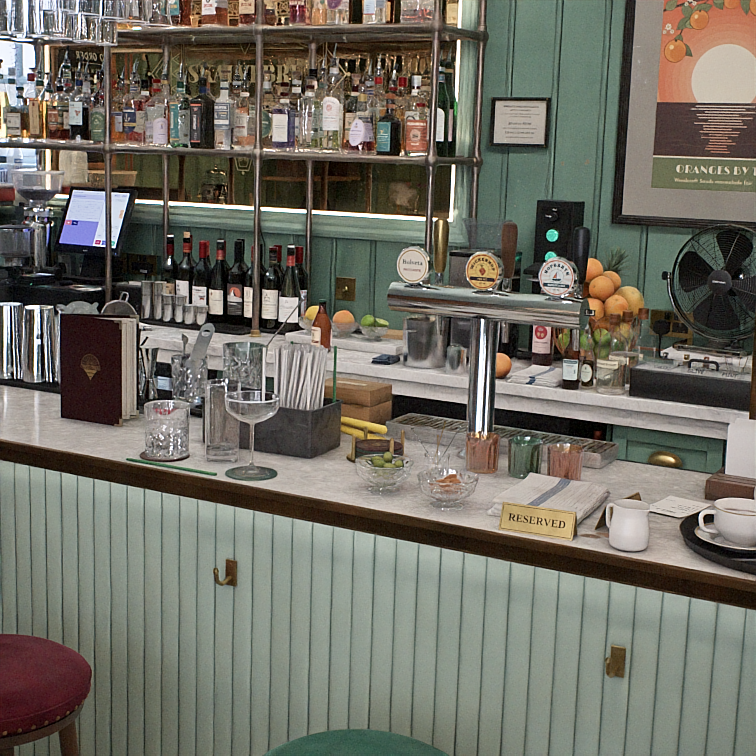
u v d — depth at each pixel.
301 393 2.470
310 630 2.291
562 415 3.805
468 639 2.129
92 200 5.193
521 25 4.402
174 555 2.417
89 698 2.579
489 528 2.036
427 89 4.411
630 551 1.938
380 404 2.689
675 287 4.266
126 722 2.542
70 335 2.691
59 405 2.858
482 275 2.429
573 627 2.032
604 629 2.008
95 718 2.585
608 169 4.322
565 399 3.780
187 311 4.756
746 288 3.966
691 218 4.193
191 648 2.429
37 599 2.612
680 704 1.964
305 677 2.307
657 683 1.978
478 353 2.451
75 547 2.542
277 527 2.290
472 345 2.459
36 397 2.937
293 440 2.452
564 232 4.282
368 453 2.419
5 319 3.066
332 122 4.371
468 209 4.557
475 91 4.486
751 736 1.913
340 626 2.252
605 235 4.359
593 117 4.322
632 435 3.725
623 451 3.745
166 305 4.803
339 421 2.536
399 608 2.187
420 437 2.619
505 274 2.525
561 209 4.276
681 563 1.892
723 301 3.961
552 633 2.053
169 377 4.544
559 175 4.410
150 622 2.470
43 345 3.038
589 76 4.309
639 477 2.387
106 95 4.791
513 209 4.511
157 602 2.455
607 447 2.488
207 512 2.363
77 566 2.549
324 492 2.215
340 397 2.678
